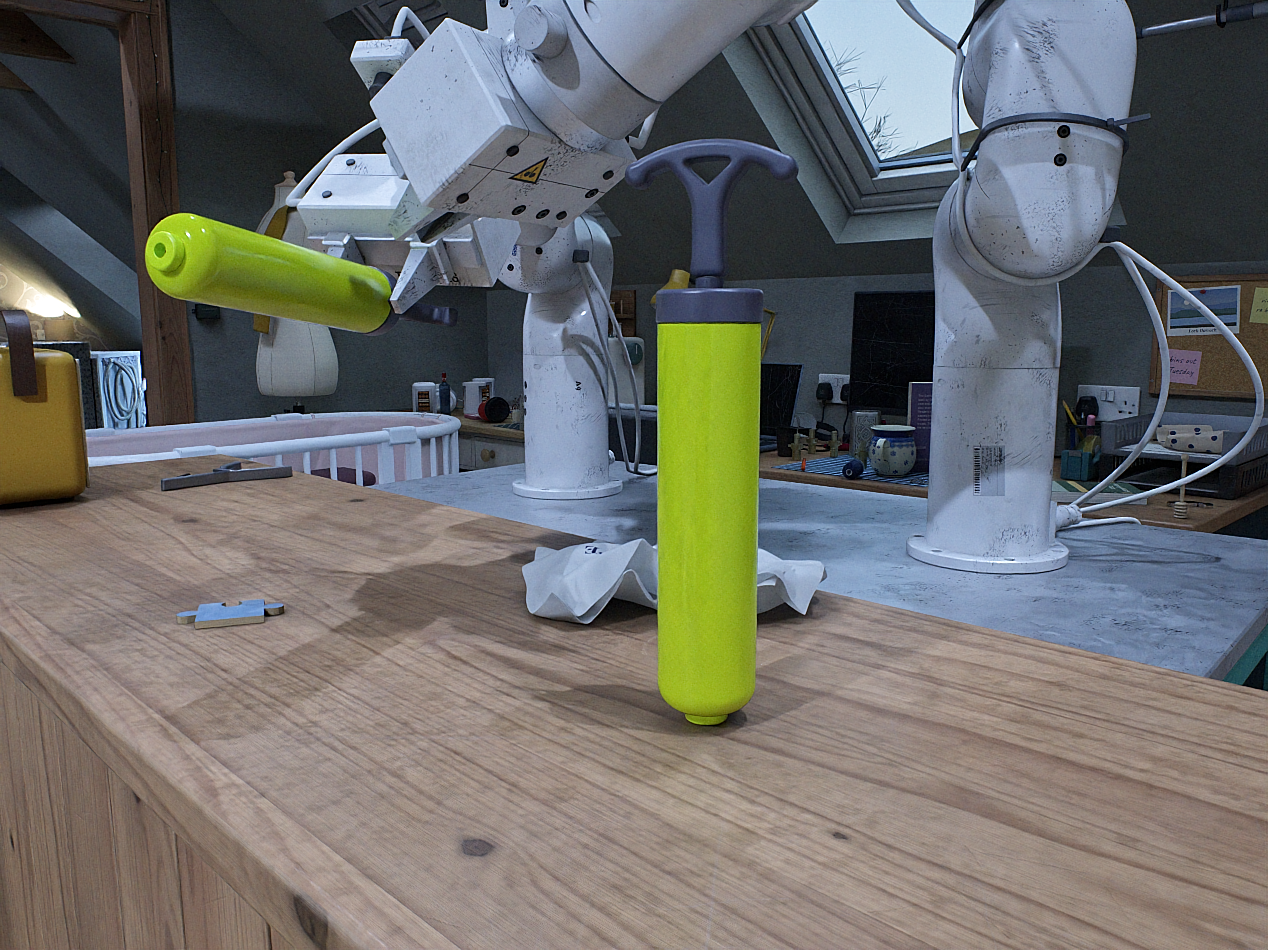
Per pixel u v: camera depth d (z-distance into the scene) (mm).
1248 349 2155
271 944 354
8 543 731
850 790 343
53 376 868
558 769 360
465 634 515
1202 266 2209
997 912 271
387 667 466
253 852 308
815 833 314
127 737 392
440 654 484
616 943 259
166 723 401
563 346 1055
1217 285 2184
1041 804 332
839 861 297
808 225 2756
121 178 5018
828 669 462
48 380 866
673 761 366
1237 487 1852
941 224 765
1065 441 2296
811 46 2399
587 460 1082
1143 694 429
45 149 5187
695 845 307
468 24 2708
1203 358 2221
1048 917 269
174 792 354
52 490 879
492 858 300
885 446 2099
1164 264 2265
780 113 2534
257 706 419
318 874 291
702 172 2777
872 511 997
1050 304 754
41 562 672
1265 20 1693
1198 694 428
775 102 2515
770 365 2704
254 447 2307
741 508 375
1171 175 2052
